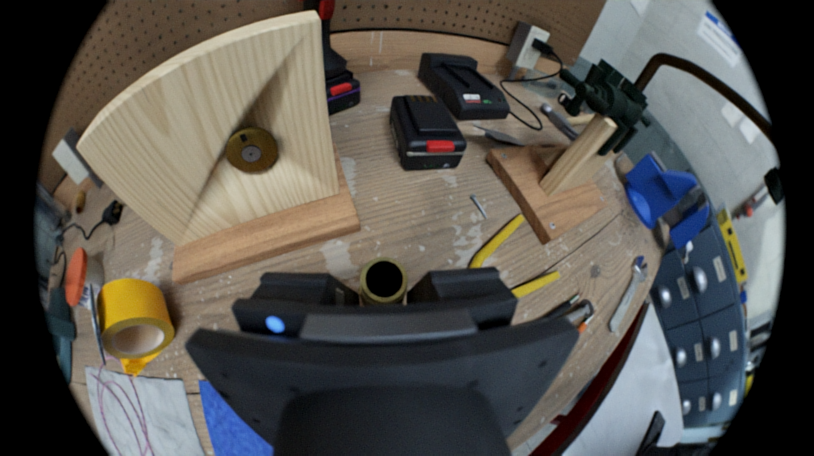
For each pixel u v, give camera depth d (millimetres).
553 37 401
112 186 63
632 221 313
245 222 185
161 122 69
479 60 447
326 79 263
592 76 110
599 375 209
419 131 228
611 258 256
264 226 187
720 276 193
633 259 264
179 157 95
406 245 220
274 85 99
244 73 83
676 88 332
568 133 390
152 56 122
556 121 399
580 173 234
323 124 141
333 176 191
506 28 367
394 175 261
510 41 404
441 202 251
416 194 252
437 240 228
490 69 480
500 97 340
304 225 194
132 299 80
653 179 283
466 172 281
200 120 88
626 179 388
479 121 350
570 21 347
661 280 428
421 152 238
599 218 291
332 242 210
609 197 328
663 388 150
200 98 77
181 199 121
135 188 82
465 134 323
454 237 232
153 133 70
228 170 130
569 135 391
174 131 80
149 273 146
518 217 243
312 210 203
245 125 110
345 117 305
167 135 78
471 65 369
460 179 273
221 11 152
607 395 160
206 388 101
